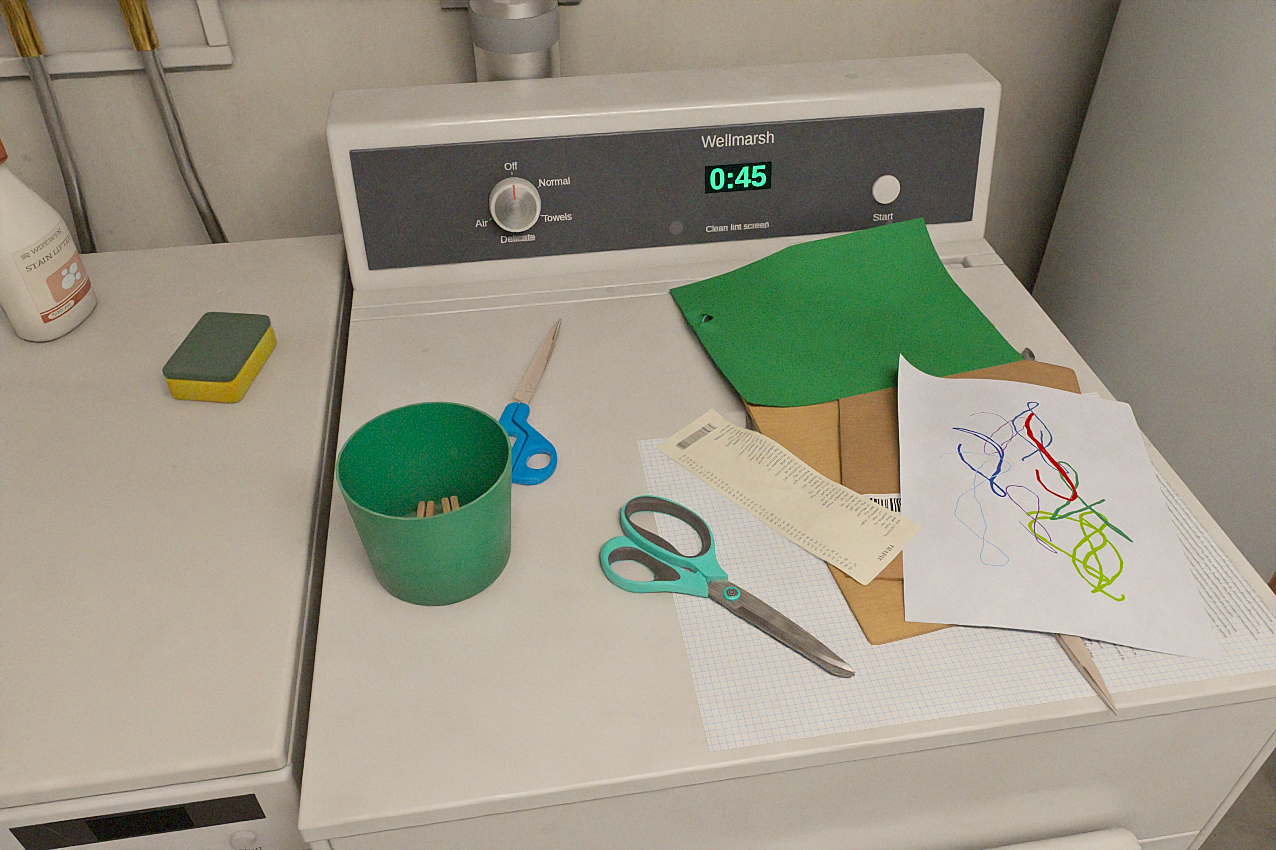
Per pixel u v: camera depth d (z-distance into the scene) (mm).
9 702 657
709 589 720
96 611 714
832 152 1035
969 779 697
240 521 781
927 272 1026
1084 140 1077
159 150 1126
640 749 632
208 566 746
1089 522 760
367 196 982
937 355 935
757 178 1034
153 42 1016
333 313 998
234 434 858
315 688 666
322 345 956
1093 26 1210
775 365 916
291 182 1175
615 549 743
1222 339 954
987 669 678
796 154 1030
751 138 1015
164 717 649
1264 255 892
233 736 638
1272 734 732
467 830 633
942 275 1022
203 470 824
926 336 965
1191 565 749
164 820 651
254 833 680
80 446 846
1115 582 721
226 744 634
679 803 654
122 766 622
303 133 1140
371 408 885
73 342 958
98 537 768
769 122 1012
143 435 857
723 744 635
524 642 694
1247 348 943
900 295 1011
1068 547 736
